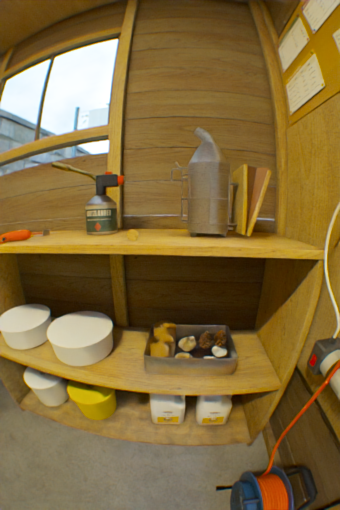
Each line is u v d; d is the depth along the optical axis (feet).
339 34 0.395
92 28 1.450
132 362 1.826
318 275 1.162
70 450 1.615
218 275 2.325
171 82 1.755
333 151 1.064
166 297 2.436
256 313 2.427
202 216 1.419
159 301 2.456
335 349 0.905
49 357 1.732
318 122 1.145
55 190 2.175
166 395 1.926
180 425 2.079
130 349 2.026
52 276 2.478
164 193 2.125
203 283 2.359
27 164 4.505
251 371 1.663
